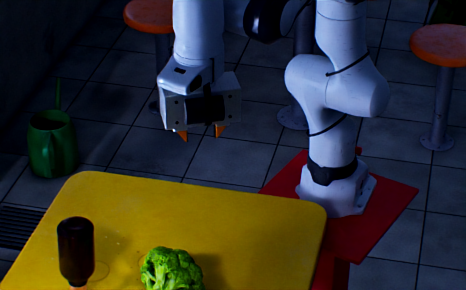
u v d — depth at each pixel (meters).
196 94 1.771
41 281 2.171
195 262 2.229
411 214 3.609
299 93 2.346
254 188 3.736
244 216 2.369
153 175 3.801
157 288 2.041
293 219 2.360
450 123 4.121
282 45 4.676
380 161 3.888
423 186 3.753
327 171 2.405
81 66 4.498
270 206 2.402
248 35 1.747
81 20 4.764
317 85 2.307
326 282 2.591
